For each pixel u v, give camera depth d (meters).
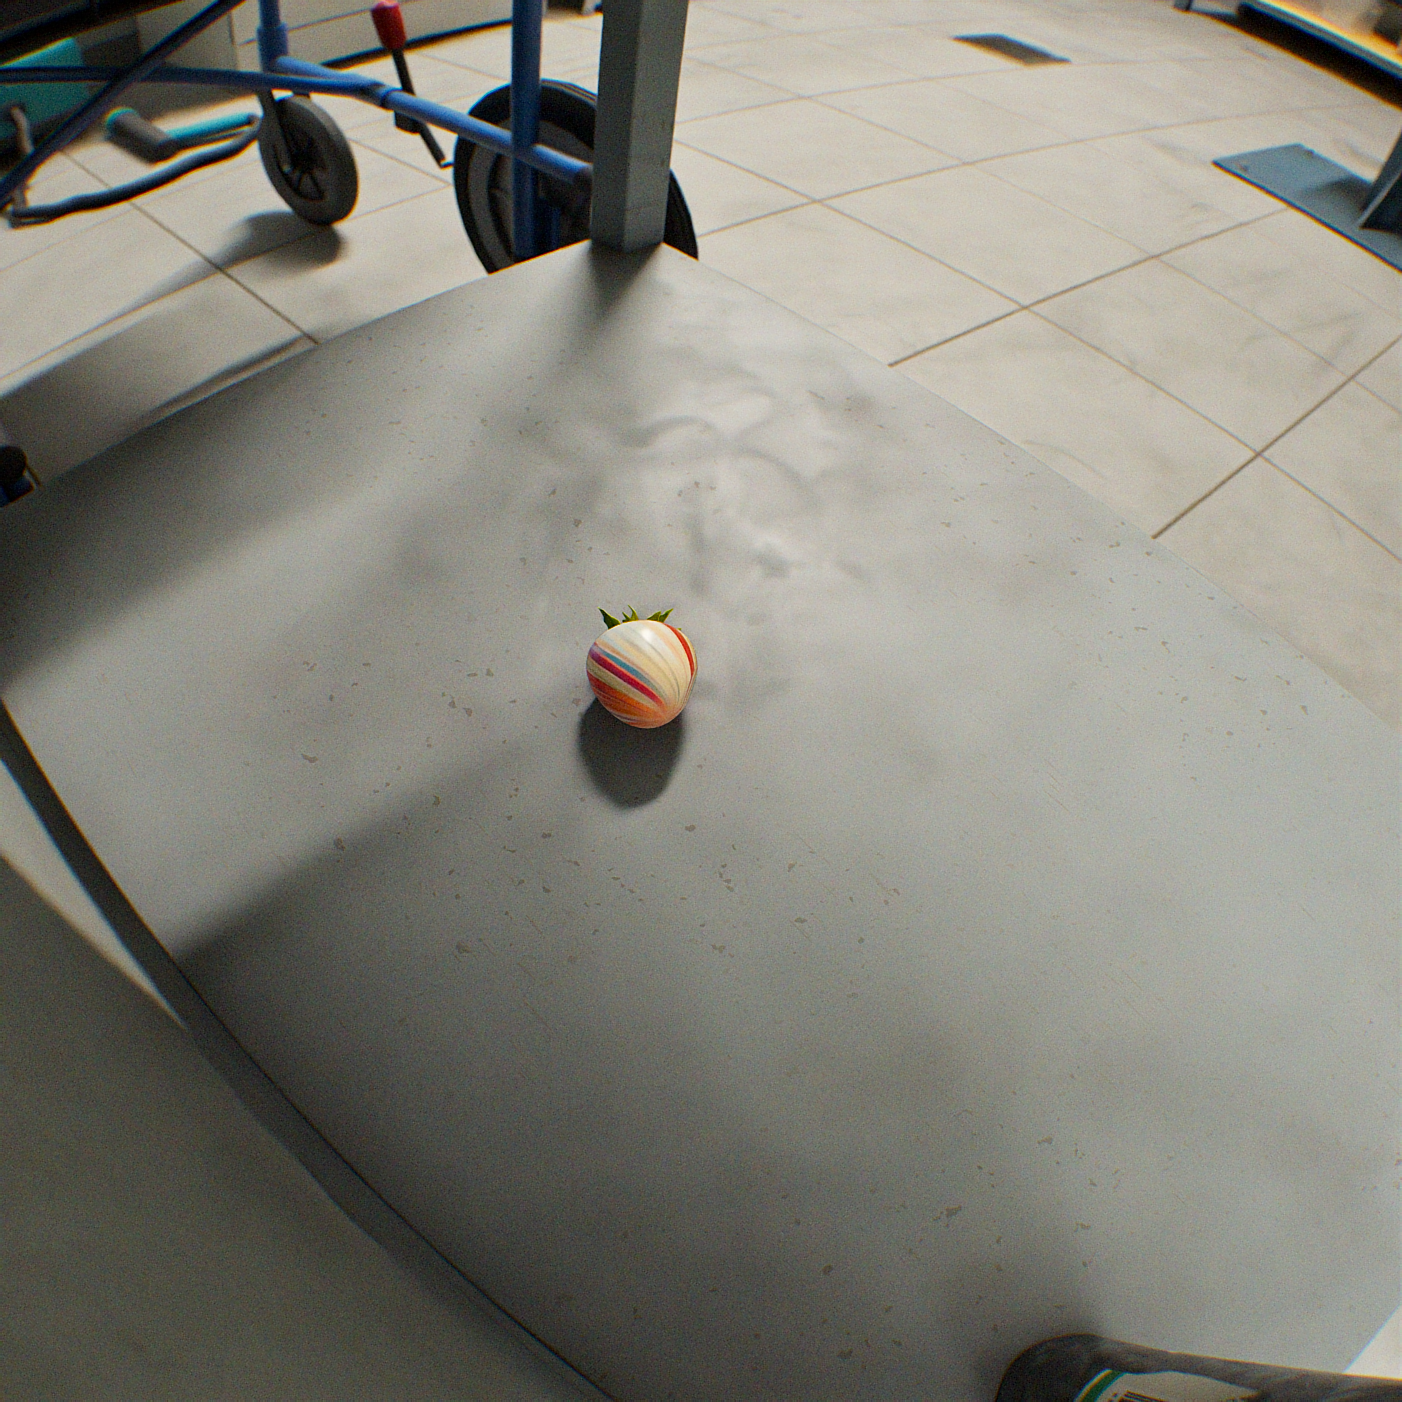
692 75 1.345
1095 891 0.387
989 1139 0.333
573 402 0.502
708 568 0.452
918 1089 0.341
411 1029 0.337
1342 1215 0.318
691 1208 0.313
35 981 0.224
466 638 0.422
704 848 0.383
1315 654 0.809
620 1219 0.309
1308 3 2.042
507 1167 0.315
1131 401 0.961
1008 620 0.452
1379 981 0.373
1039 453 0.899
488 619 0.428
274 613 0.421
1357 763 0.431
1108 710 0.432
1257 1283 0.303
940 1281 0.304
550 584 0.440
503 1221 0.304
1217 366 1.022
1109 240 1.155
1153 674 0.445
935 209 1.140
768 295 0.992
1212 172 1.371
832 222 1.092
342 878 0.363
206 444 0.471
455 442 0.481
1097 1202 0.321
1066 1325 0.295
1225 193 1.325
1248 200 1.326
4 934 0.228
